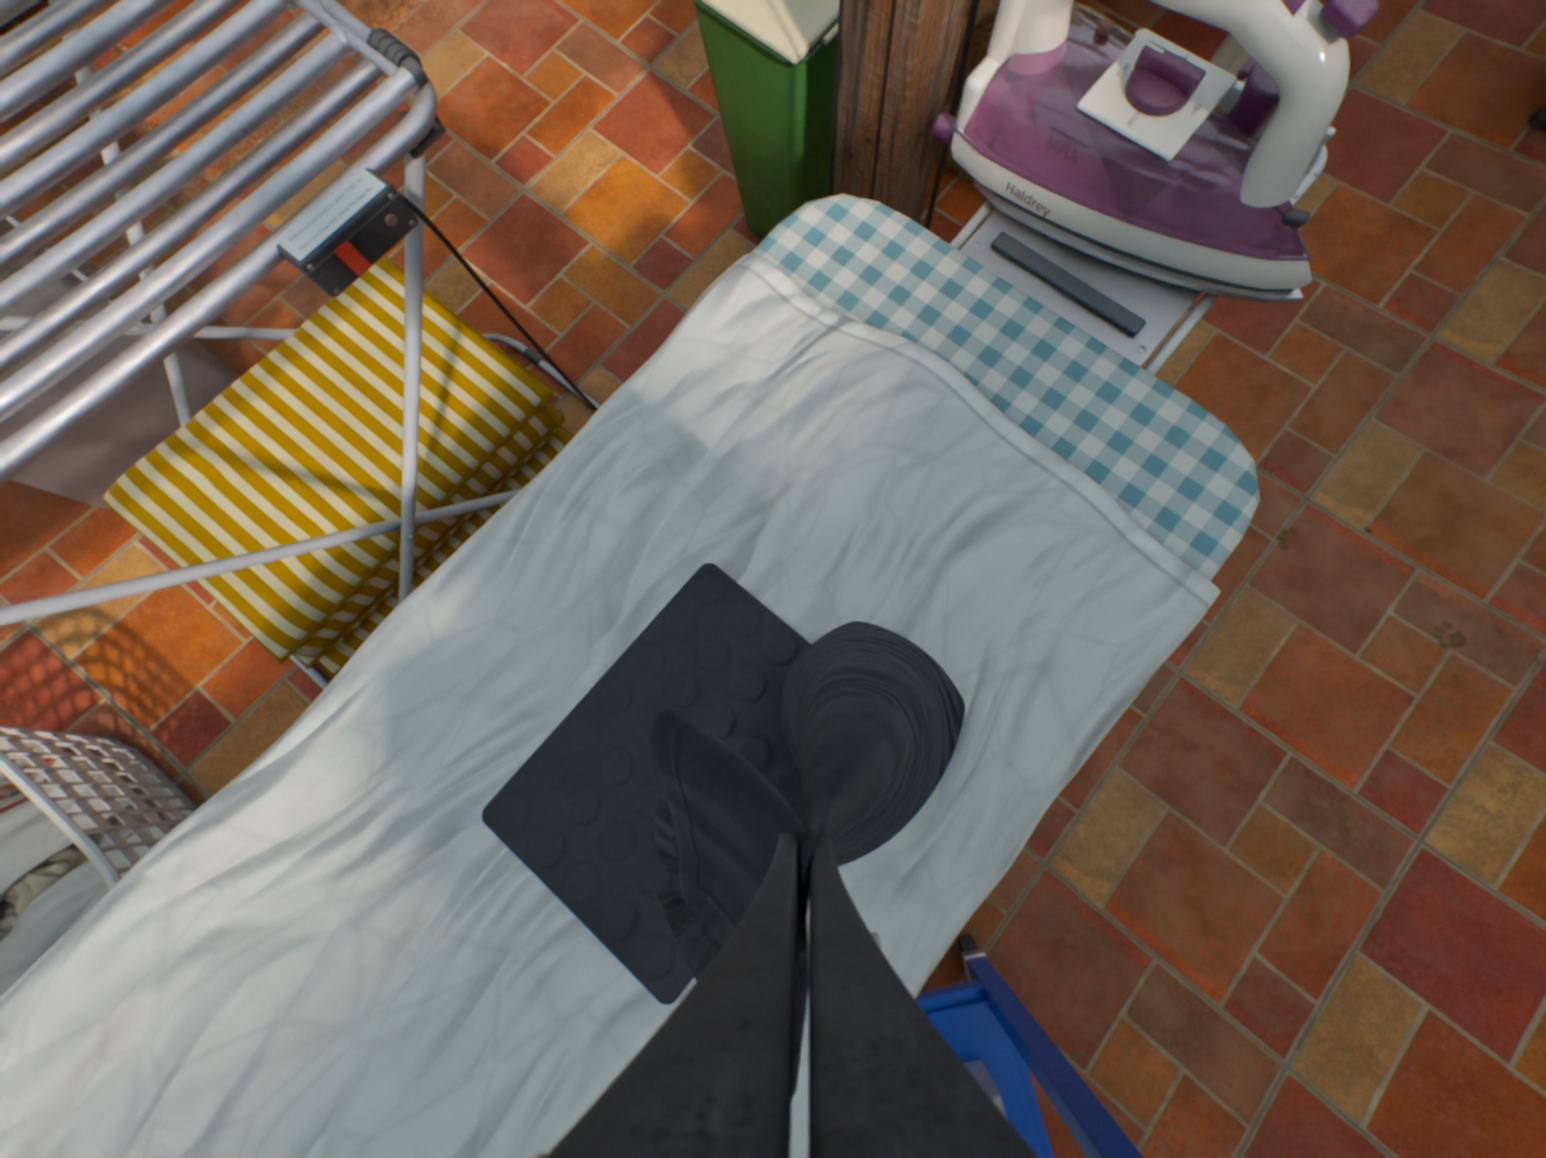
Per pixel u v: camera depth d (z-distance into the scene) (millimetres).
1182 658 1312
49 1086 378
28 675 1380
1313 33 362
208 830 399
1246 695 1294
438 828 402
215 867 394
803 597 428
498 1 1759
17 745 1150
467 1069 373
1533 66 1593
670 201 1606
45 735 1232
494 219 1610
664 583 433
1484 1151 1126
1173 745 1275
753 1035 73
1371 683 1292
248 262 546
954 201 1579
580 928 387
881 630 388
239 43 583
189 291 1583
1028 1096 974
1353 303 1479
